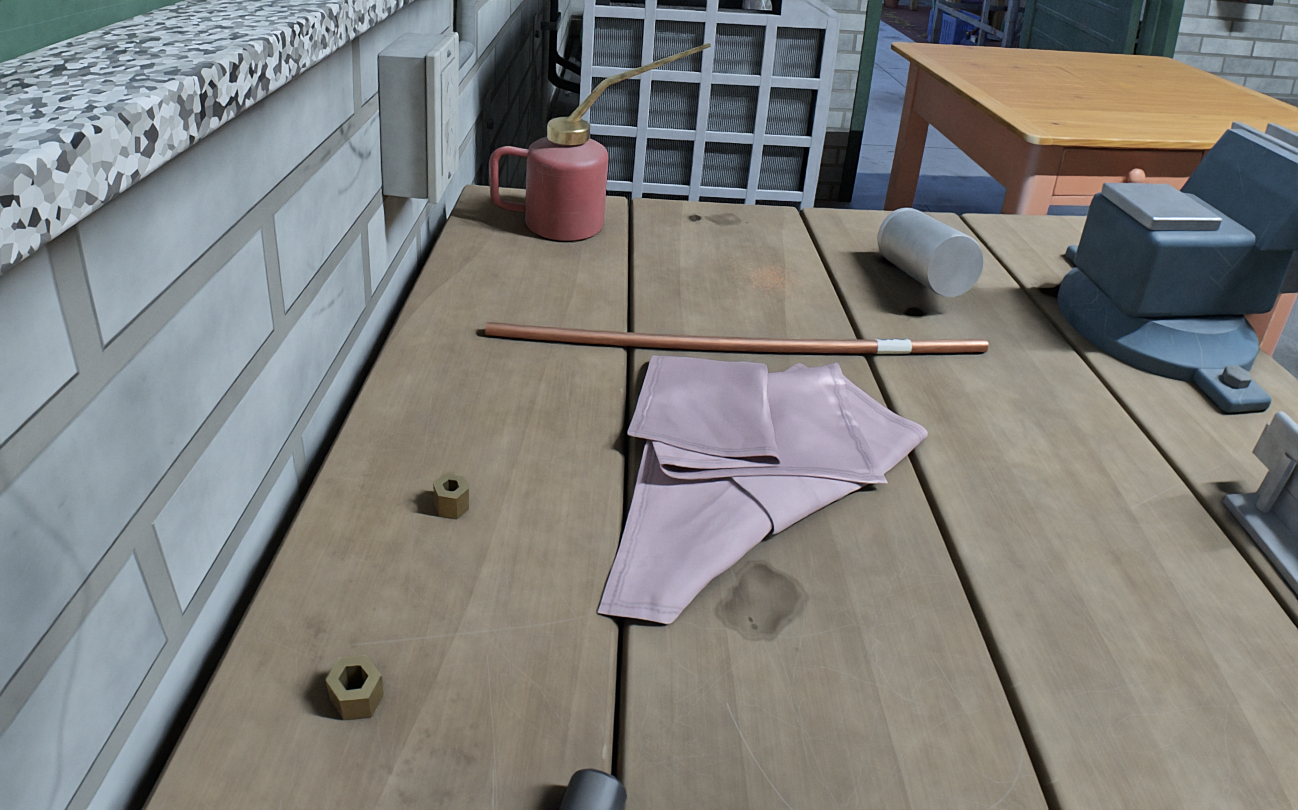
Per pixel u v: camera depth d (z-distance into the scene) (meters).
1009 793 0.181
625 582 0.292
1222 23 2.226
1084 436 0.355
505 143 1.166
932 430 0.378
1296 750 0.159
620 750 0.221
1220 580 0.244
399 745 0.220
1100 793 0.172
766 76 0.768
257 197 0.338
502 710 0.235
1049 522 0.300
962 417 0.386
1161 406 0.367
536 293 0.540
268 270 0.351
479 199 0.698
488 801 0.200
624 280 0.560
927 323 0.484
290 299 0.378
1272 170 0.398
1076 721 0.201
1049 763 0.189
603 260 0.589
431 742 0.221
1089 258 0.469
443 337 0.484
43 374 0.194
